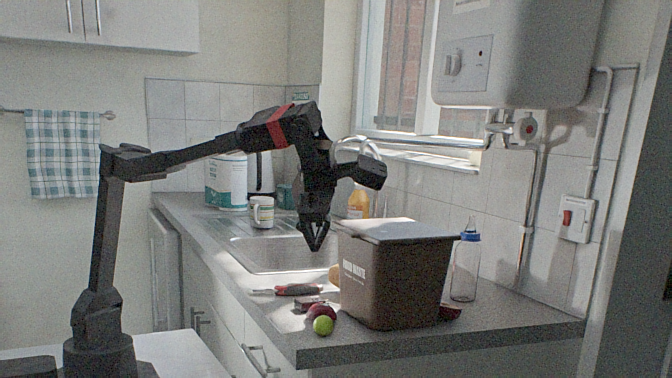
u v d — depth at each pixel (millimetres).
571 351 1272
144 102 2636
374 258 1095
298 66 2662
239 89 2745
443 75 1297
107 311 1153
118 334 1187
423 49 1983
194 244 1875
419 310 1157
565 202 1266
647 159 1127
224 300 1686
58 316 2786
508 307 1320
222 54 2685
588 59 1168
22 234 2632
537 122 1339
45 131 2477
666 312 1268
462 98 1252
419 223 1229
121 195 1065
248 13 2672
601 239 1205
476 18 1187
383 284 1107
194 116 2714
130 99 2614
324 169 884
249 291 1365
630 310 1232
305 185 924
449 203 1665
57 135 2500
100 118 2597
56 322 2791
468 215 1589
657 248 1204
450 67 1246
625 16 1133
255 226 2071
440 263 1135
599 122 1176
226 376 1236
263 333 1344
